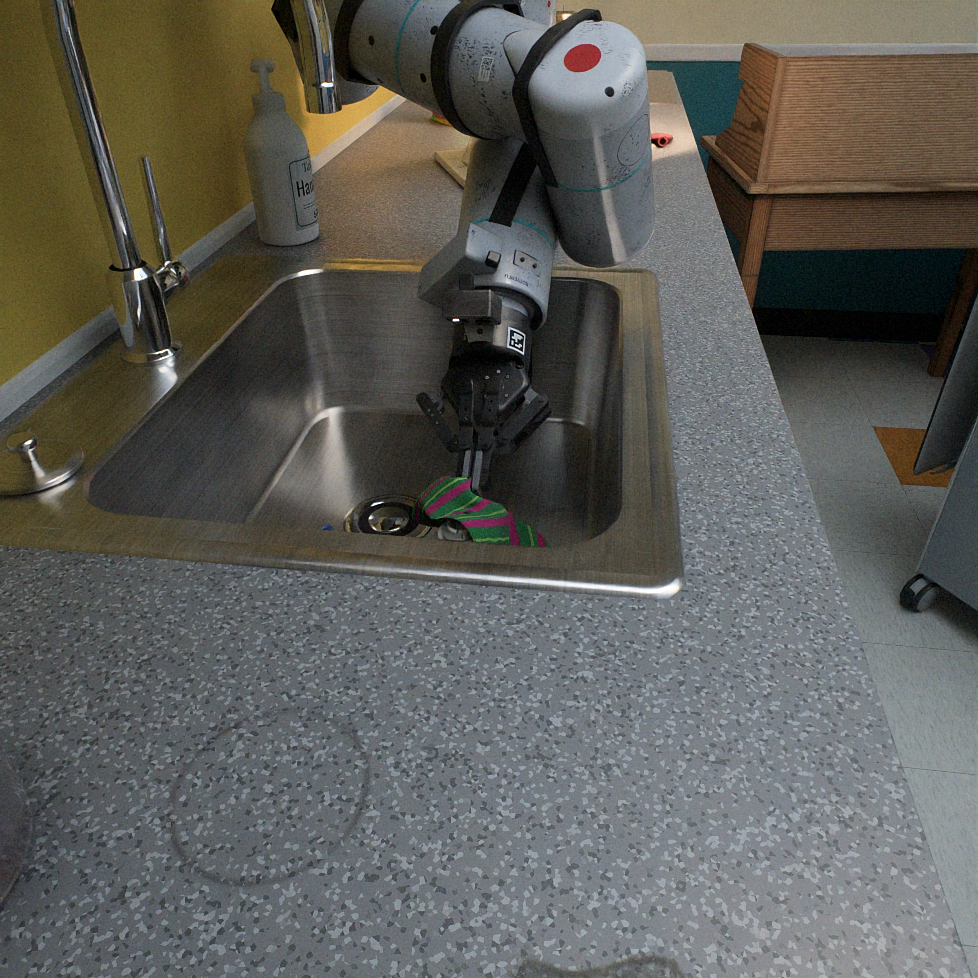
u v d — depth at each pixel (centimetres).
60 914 31.1
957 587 162.0
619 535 49.5
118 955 29.8
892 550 189.1
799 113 172.6
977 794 136.0
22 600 45.9
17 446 54.5
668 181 118.9
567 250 80.2
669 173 122.8
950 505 158.1
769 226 189.6
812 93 170.3
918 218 188.3
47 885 32.0
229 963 29.5
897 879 31.7
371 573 47.1
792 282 277.8
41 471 55.0
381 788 35.4
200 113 91.5
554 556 48.0
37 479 54.4
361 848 33.1
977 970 113.2
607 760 36.4
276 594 45.9
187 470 68.8
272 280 86.9
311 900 31.4
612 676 40.5
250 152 91.2
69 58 57.4
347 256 93.6
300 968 29.3
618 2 237.2
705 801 34.7
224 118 97.2
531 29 66.4
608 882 31.8
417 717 38.6
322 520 79.8
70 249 70.7
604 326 86.6
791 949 29.6
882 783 35.3
